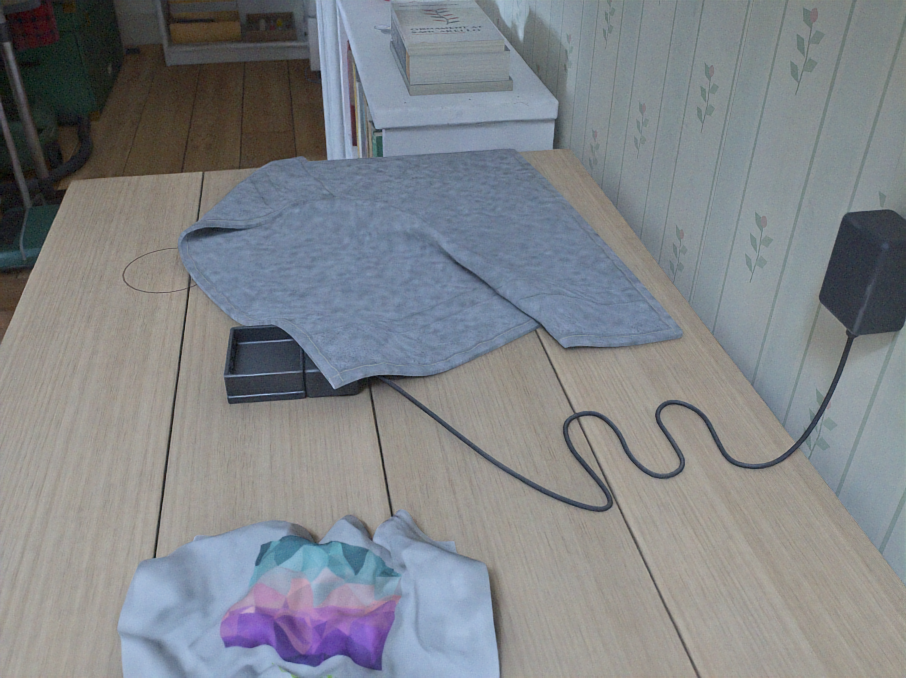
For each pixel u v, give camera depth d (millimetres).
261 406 653
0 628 488
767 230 683
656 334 730
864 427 584
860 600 509
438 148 1124
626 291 787
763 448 619
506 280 755
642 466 597
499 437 626
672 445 618
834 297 534
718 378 687
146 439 621
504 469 595
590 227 892
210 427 632
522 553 536
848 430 602
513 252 846
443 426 627
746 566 529
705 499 576
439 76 1107
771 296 686
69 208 926
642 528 554
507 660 474
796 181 636
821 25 589
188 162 2912
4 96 2895
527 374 689
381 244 851
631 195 958
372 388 673
